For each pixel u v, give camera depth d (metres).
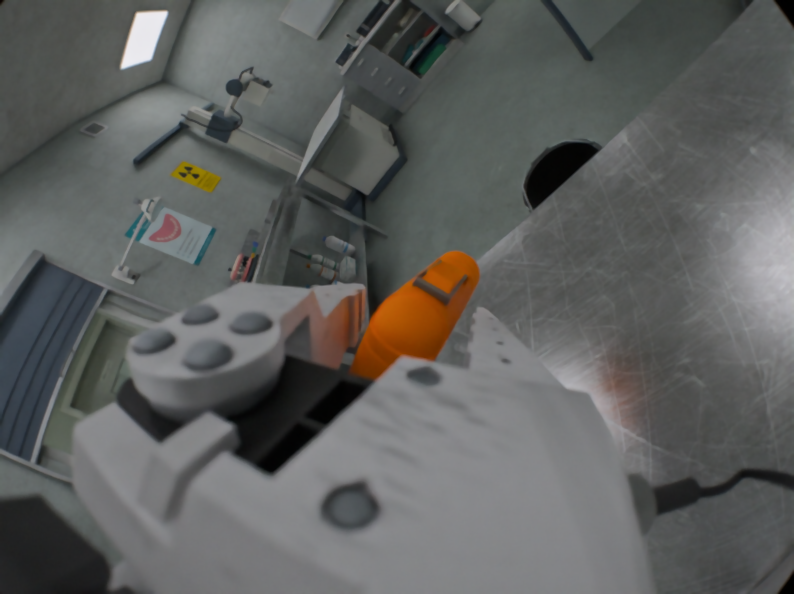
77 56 1.089
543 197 1.008
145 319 1.389
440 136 2.243
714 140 0.121
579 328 0.189
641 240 0.165
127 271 1.357
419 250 1.918
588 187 0.213
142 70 2.099
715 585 0.053
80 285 1.146
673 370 0.126
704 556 0.067
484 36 2.267
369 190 2.851
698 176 0.132
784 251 0.078
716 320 0.111
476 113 1.912
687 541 0.079
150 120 2.175
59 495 0.633
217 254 1.943
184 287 1.638
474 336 0.070
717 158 0.119
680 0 0.629
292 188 1.929
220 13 2.227
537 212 0.253
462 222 1.649
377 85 2.885
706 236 0.124
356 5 2.445
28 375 0.757
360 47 2.516
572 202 0.223
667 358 0.131
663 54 0.754
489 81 1.911
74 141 1.468
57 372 0.882
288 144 3.550
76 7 0.760
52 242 1.113
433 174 2.115
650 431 0.125
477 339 0.068
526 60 1.603
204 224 2.003
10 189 0.958
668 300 0.140
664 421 0.120
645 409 0.133
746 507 0.062
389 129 2.986
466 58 2.406
